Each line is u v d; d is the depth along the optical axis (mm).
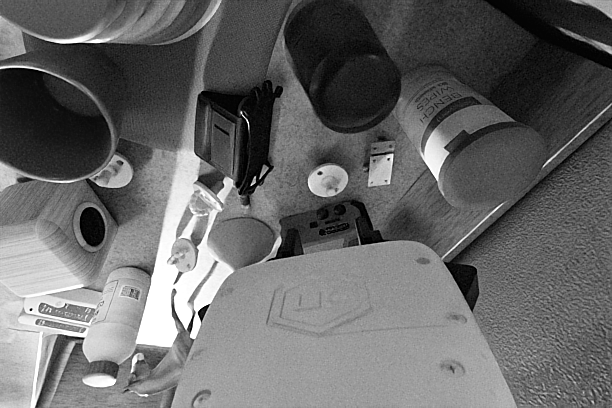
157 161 412
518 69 385
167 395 967
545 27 367
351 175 462
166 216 469
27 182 394
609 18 215
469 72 388
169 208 461
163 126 383
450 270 163
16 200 368
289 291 134
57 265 360
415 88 352
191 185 441
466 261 396
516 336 324
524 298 328
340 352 96
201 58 342
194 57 341
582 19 254
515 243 351
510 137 261
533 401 296
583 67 321
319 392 85
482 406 76
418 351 92
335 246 457
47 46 319
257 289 141
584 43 327
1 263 349
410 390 81
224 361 104
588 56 341
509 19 356
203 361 108
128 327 459
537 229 336
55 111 340
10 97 294
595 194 301
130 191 435
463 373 85
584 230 300
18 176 402
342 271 139
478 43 368
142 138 389
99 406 882
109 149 293
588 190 306
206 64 346
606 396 256
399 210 496
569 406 273
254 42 338
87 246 379
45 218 339
